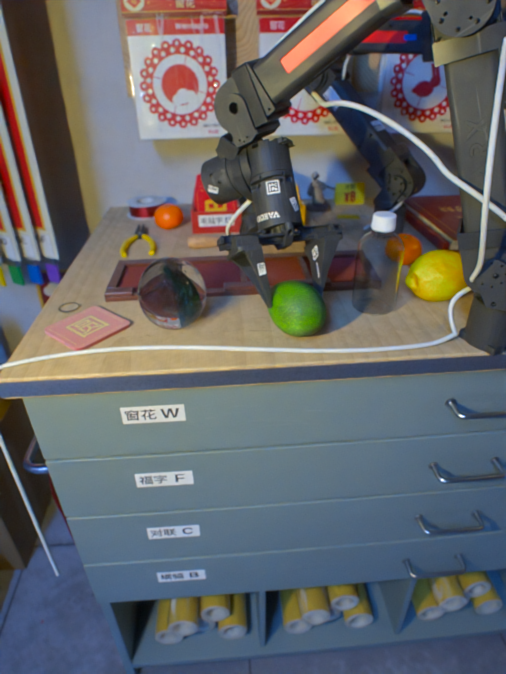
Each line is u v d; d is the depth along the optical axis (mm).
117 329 613
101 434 602
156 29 882
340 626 1028
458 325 617
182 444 621
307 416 611
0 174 894
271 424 614
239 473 658
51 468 627
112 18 932
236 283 705
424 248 858
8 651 1059
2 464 1147
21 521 1230
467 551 806
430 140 1105
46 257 977
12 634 1092
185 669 1027
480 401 620
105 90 1001
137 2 857
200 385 554
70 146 1055
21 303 1250
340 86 843
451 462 680
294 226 604
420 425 635
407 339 589
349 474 676
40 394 544
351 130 860
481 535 784
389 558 798
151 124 970
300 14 915
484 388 609
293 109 975
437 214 953
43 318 653
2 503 1134
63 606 1151
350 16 455
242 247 544
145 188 1117
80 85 992
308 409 605
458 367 569
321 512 717
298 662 1036
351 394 597
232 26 944
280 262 788
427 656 1039
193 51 906
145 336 606
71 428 593
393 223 590
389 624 1029
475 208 492
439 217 935
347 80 867
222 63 921
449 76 445
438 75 959
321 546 764
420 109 992
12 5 907
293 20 890
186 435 613
